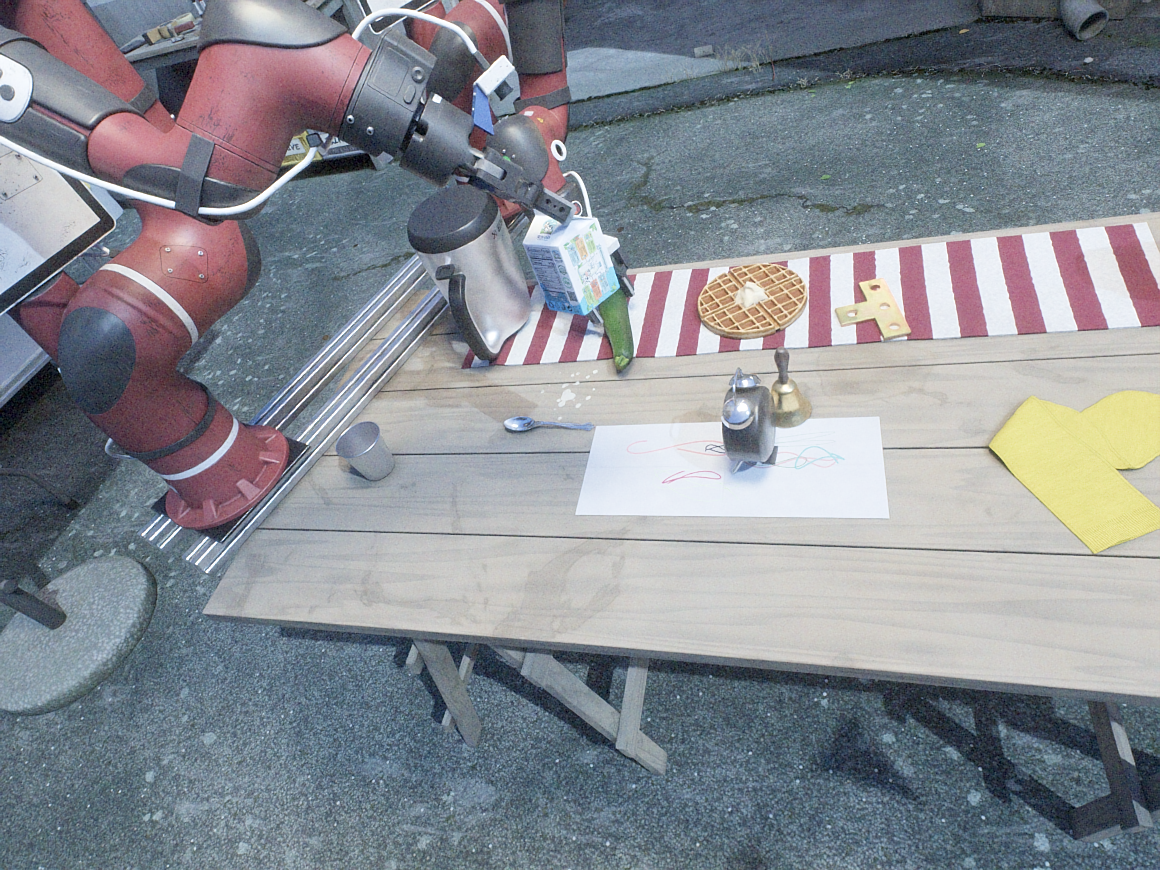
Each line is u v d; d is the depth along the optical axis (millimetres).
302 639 1888
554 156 1084
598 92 3771
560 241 706
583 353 1198
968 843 1221
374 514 1083
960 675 711
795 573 830
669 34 4036
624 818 1387
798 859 1268
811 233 2462
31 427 3015
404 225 3349
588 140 3424
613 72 3893
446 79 1279
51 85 599
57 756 1853
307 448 1162
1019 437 856
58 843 1688
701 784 1390
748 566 853
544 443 1085
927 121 2728
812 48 3418
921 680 732
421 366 1306
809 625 785
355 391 1241
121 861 1615
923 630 749
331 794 1582
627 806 1400
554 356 1215
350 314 2939
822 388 1008
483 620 903
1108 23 2839
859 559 821
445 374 1270
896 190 2494
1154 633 691
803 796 1330
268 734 1726
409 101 629
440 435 1163
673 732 1469
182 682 1902
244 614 1019
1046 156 2393
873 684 1427
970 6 3253
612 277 766
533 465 1061
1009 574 764
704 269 1264
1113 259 1018
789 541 861
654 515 940
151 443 993
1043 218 2196
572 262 722
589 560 920
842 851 1259
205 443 1046
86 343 850
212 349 3052
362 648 1817
